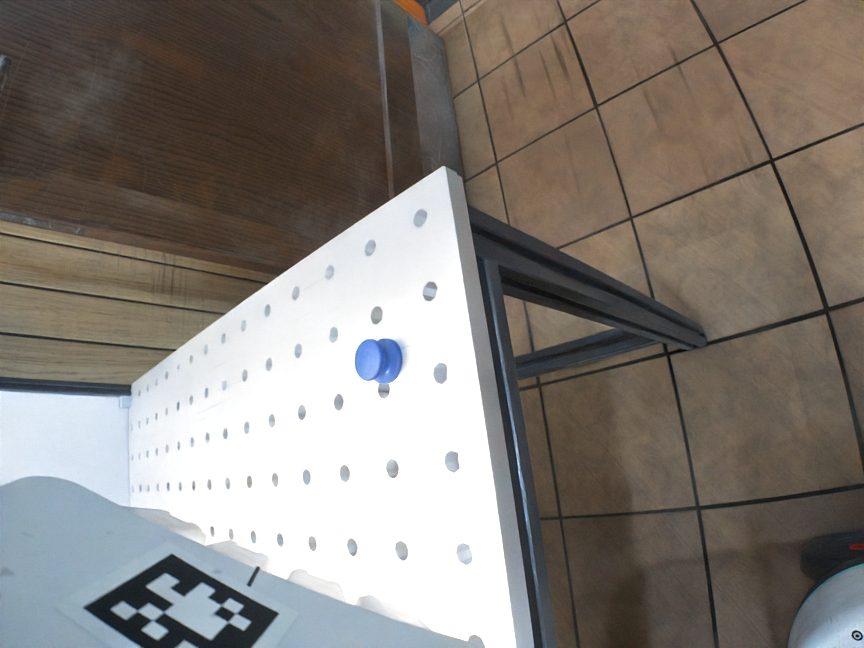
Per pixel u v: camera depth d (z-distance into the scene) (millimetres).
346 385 334
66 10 591
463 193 302
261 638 51
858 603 384
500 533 234
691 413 855
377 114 1104
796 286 748
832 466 672
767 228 791
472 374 259
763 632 696
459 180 303
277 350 408
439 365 280
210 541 472
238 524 429
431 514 267
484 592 235
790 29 764
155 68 696
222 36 812
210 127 757
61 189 558
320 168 926
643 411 921
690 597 799
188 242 687
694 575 802
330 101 993
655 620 835
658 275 930
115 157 624
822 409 697
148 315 931
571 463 1014
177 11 746
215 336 510
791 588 681
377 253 328
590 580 943
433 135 1260
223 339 500
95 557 51
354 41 1108
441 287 282
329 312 359
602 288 497
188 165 712
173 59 725
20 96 529
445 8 1485
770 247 785
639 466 911
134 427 723
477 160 1307
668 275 916
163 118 693
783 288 764
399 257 311
